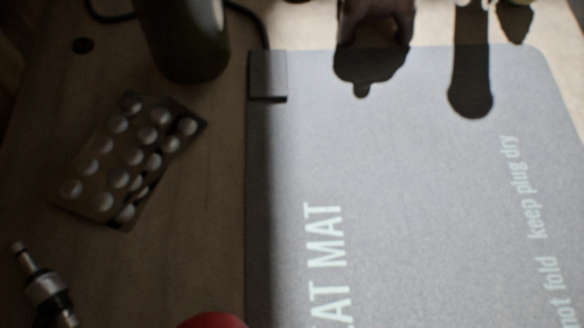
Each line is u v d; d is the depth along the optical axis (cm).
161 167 33.2
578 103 36.7
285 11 41.9
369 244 30.5
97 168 32.6
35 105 36.6
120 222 31.6
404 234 30.8
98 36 40.3
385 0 35.9
